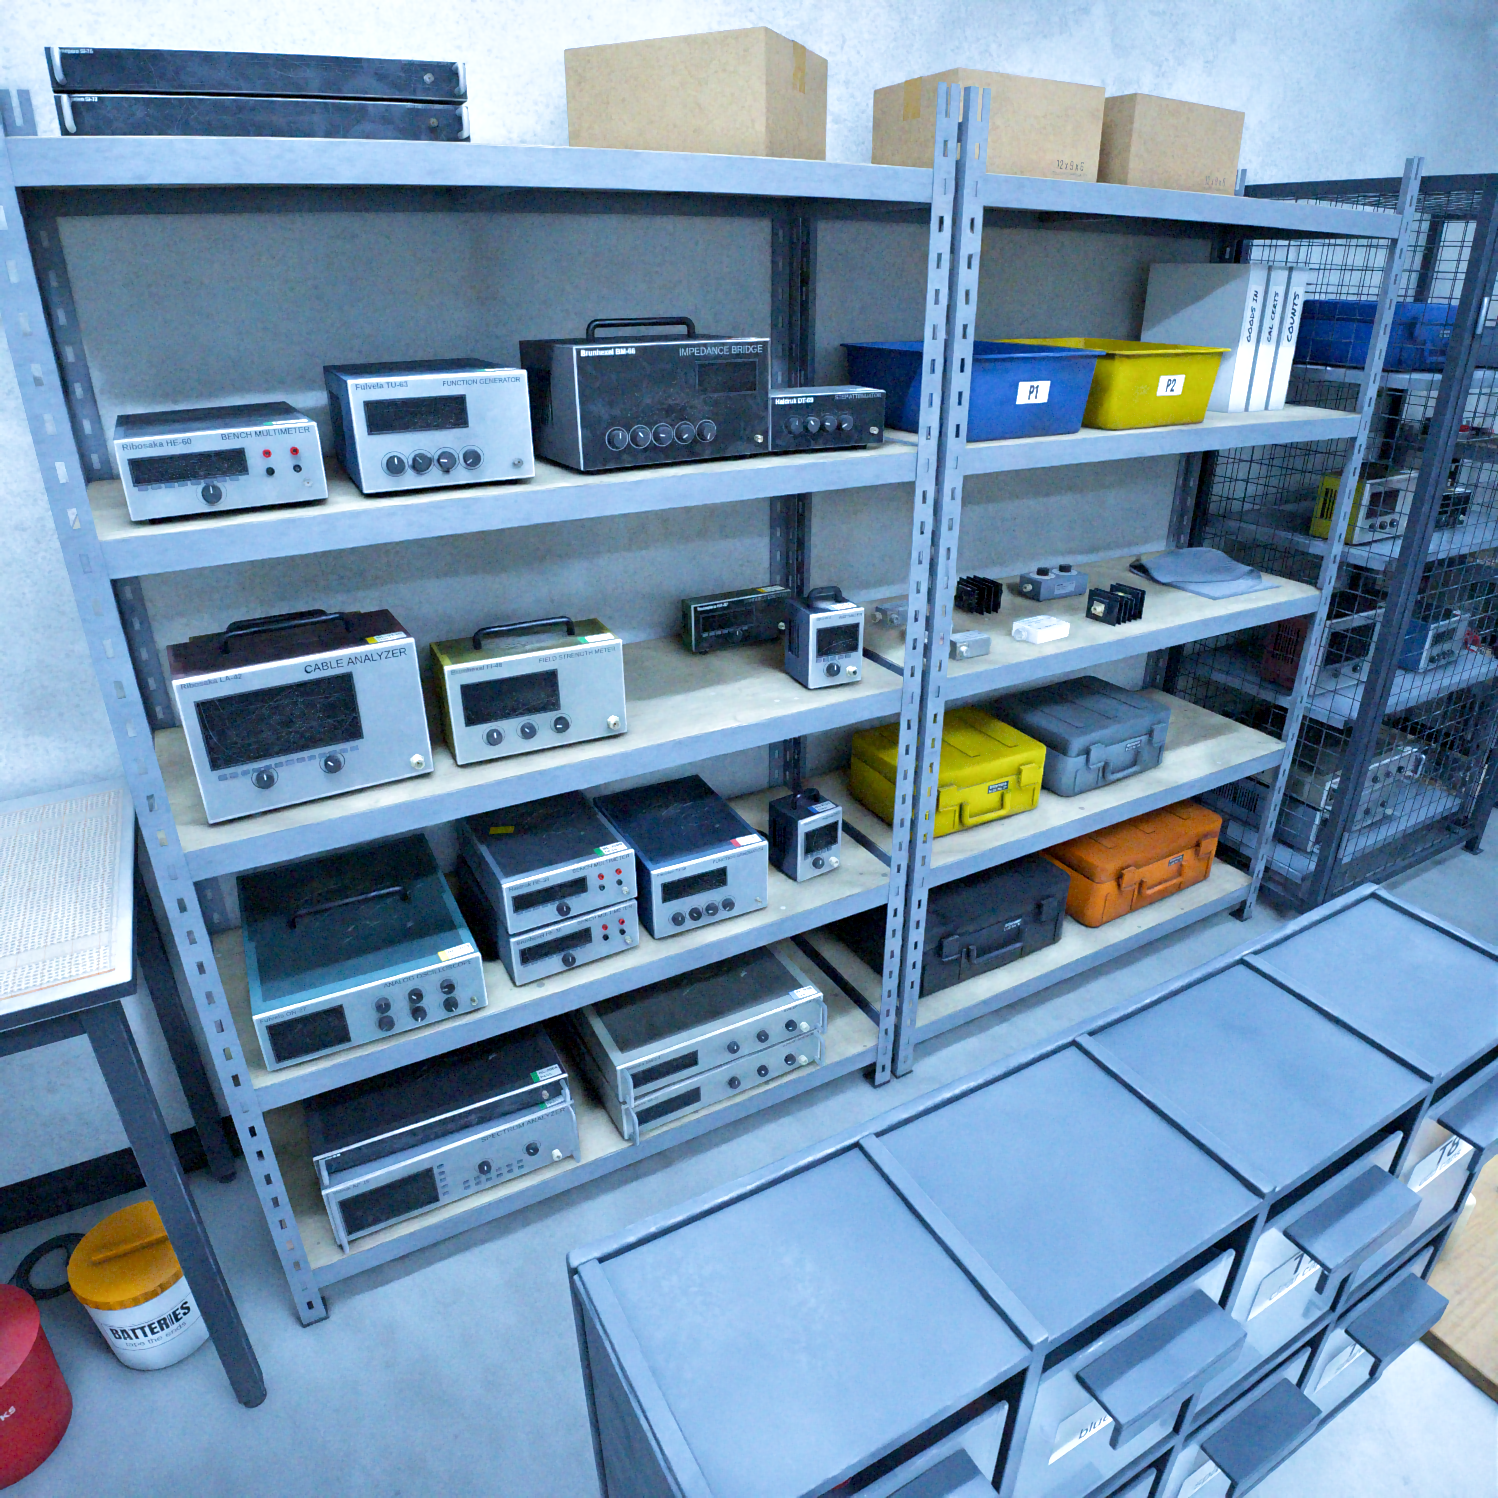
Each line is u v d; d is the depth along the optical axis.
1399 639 2.236
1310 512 2.685
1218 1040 0.468
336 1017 1.443
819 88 1.428
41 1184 1.759
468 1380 1.533
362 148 1.048
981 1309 0.345
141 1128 1.223
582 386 1.308
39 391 0.986
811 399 1.489
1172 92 2.089
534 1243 1.767
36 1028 1.124
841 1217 0.381
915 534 1.614
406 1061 1.516
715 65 1.288
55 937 1.180
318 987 1.446
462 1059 1.776
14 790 1.511
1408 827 2.808
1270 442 1.973
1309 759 2.702
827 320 1.899
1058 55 1.921
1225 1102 0.432
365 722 1.341
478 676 1.398
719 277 1.764
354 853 1.788
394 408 1.202
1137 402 1.781
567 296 1.649
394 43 1.391
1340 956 0.525
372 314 1.516
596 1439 0.405
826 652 1.680
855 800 2.198
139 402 1.407
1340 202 2.448
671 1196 1.863
